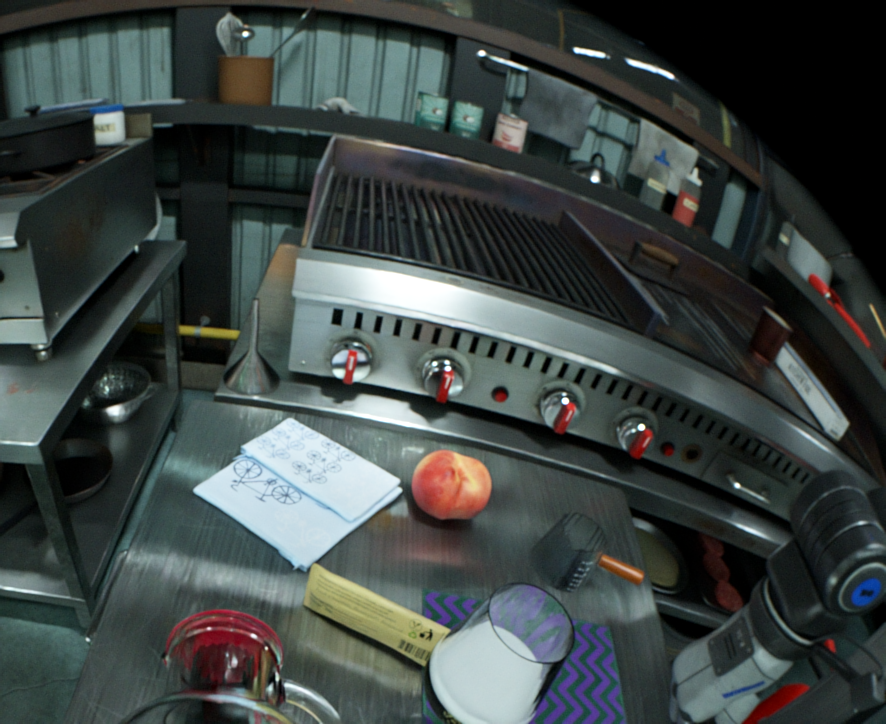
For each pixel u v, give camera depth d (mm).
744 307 827
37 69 958
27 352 961
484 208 909
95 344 966
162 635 578
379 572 621
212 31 801
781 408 597
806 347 693
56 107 945
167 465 703
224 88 888
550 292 649
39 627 1416
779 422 542
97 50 908
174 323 1429
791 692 923
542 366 682
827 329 619
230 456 712
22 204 666
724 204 787
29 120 704
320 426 747
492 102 832
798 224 499
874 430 554
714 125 1096
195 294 1576
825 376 652
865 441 563
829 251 411
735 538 726
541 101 741
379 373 748
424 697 543
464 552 640
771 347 624
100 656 566
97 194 842
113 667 560
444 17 607
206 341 1727
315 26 789
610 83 586
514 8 1101
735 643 312
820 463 540
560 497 697
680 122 564
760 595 279
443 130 901
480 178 861
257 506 652
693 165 665
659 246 823
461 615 591
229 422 748
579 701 542
